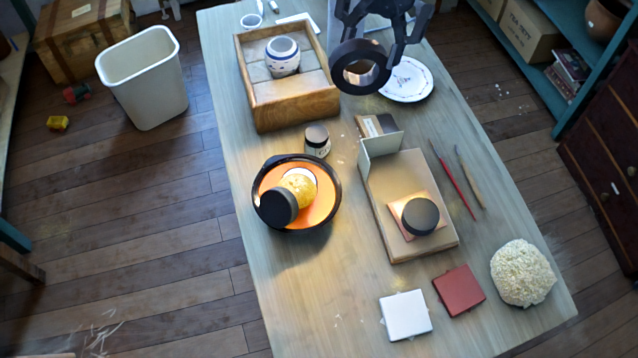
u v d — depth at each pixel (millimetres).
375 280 809
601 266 1612
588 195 1749
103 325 1480
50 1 2067
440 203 863
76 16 1886
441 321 768
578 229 1704
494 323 763
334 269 820
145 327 1487
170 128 1954
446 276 799
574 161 1799
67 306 1508
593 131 1626
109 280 1575
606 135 1548
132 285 1569
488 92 2093
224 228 1702
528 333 749
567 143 1820
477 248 842
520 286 735
